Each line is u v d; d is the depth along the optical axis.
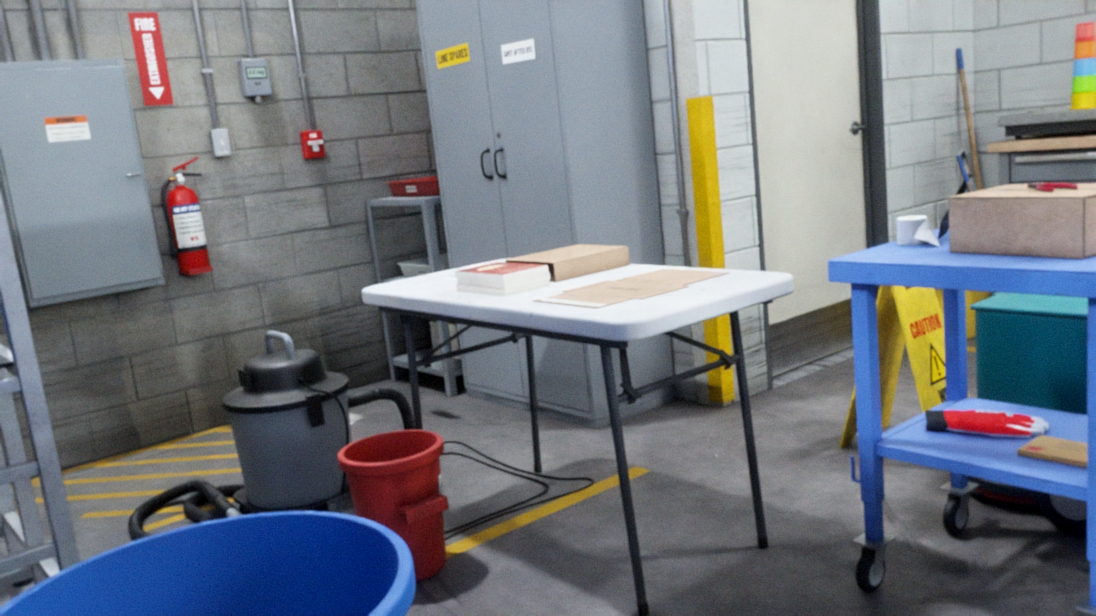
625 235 3.684
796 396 3.820
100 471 3.825
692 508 2.836
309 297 4.528
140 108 3.977
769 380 3.944
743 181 3.740
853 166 4.368
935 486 2.805
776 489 2.910
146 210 3.876
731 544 2.572
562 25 3.404
